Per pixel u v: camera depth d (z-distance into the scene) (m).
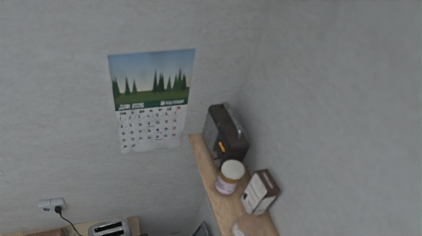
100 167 1.162
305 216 0.663
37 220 1.487
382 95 0.431
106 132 0.986
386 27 0.410
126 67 0.773
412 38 0.377
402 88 0.399
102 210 1.503
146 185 1.346
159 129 1.014
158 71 0.801
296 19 0.602
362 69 0.459
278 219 0.788
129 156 1.127
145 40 0.715
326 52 0.531
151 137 1.046
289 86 0.657
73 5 0.619
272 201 0.808
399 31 0.393
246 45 0.772
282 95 0.690
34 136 0.949
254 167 0.892
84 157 1.088
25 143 0.971
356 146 0.492
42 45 0.685
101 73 0.778
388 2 0.403
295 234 0.715
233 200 0.862
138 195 1.420
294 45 0.620
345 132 0.511
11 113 0.850
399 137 0.413
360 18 0.450
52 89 0.799
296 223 0.704
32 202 1.320
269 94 0.748
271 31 0.700
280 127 0.717
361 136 0.478
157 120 0.973
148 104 0.903
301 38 0.594
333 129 0.539
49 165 1.098
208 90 0.891
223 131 0.824
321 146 0.578
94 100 0.856
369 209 0.482
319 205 0.609
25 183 1.178
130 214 1.601
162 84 0.842
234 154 0.807
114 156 1.112
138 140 1.049
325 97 0.549
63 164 1.106
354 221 0.519
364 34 0.447
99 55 0.731
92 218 1.569
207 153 0.980
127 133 1.007
